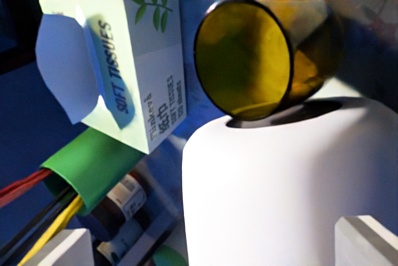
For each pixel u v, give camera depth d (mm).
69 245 96
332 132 205
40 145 935
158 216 664
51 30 323
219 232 223
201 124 453
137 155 493
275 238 204
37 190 850
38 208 821
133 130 397
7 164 891
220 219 221
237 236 215
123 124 401
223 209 218
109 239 560
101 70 365
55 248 95
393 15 267
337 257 104
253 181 207
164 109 402
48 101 1037
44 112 1009
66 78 351
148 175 598
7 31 1095
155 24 339
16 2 721
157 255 540
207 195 227
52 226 407
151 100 376
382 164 206
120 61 341
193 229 247
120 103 381
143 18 323
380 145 207
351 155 200
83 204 485
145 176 605
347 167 199
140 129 388
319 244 198
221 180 218
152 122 392
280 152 203
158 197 623
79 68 357
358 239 90
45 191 850
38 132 962
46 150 926
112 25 319
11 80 1083
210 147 232
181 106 430
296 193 199
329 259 198
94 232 578
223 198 217
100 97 394
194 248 250
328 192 197
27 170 884
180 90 416
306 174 198
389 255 79
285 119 261
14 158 904
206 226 231
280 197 201
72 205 427
